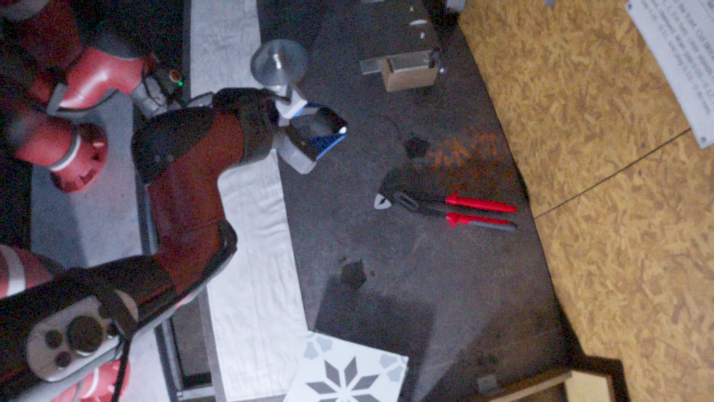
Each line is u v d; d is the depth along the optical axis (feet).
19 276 1.214
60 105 1.673
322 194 2.667
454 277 2.504
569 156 2.052
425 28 2.487
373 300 2.462
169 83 1.846
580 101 1.833
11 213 5.643
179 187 1.267
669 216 1.353
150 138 1.210
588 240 2.006
